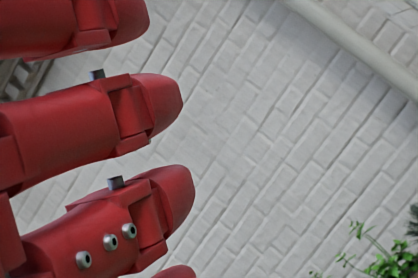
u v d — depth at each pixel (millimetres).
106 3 149
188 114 3098
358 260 2941
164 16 3046
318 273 3019
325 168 2914
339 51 2800
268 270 3103
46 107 121
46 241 115
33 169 113
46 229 120
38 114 118
